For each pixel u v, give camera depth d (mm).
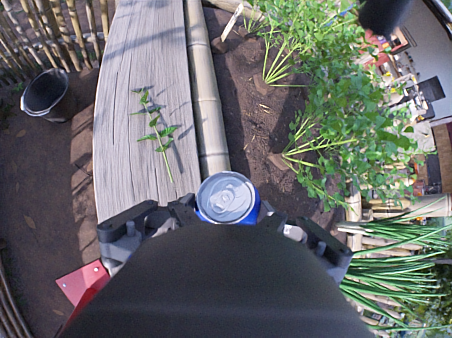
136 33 309
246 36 477
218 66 433
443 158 3122
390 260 154
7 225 582
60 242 737
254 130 428
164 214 121
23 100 543
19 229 622
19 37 648
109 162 263
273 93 485
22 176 683
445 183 3051
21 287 530
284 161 406
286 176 445
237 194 159
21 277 552
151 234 115
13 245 578
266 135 438
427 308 1373
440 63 2247
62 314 614
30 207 685
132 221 90
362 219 569
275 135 451
